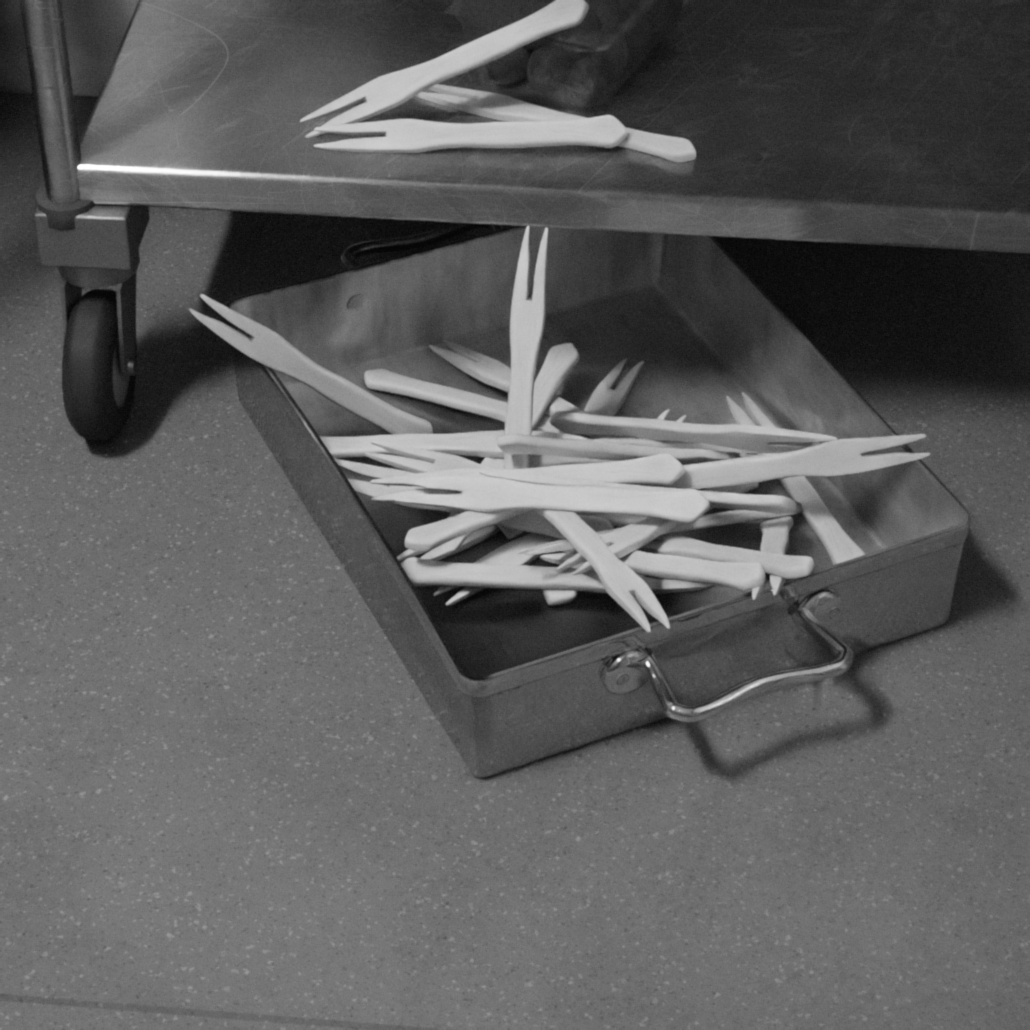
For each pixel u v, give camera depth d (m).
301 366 1.681
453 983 1.398
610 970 1.404
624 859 1.465
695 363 1.813
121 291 1.698
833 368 1.677
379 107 1.655
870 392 1.792
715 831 1.481
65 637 1.606
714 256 1.791
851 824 1.485
